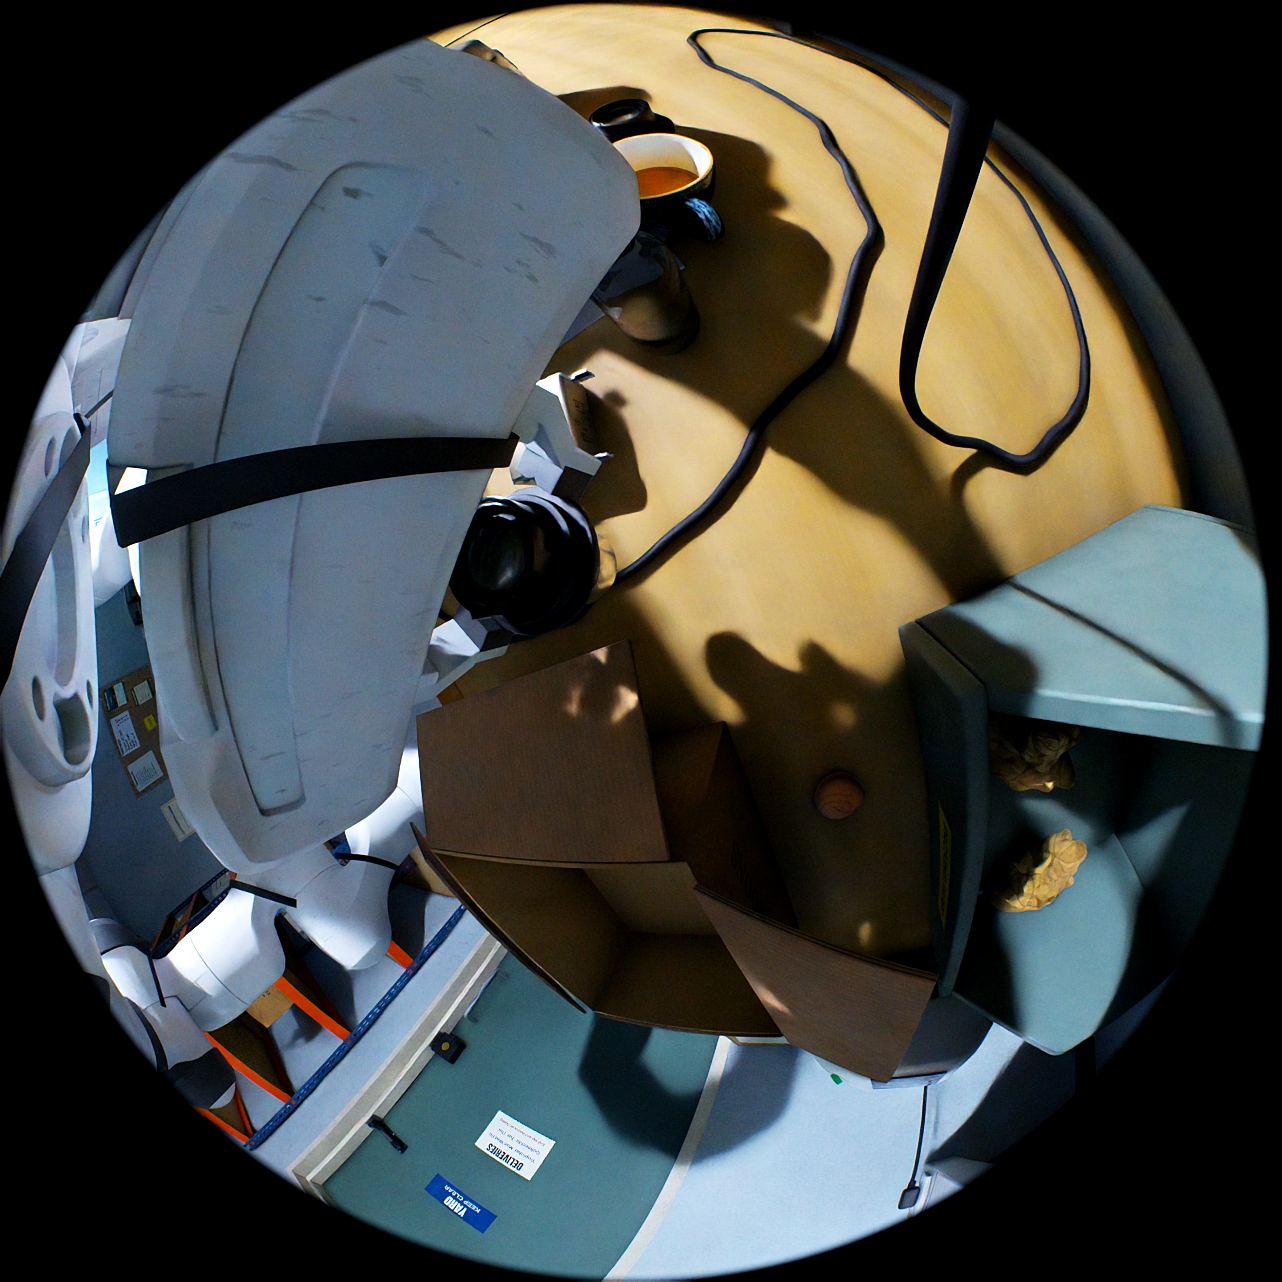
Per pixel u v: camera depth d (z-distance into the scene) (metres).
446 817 0.201
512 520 0.100
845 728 0.201
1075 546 0.109
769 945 0.098
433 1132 0.309
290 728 0.065
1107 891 0.086
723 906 0.109
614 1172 0.228
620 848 0.141
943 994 0.144
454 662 0.120
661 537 0.199
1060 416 0.091
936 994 0.175
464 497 0.068
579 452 0.097
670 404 0.176
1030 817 0.160
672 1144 0.290
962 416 0.122
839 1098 0.248
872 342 0.127
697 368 0.164
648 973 0.284
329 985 0.874
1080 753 0.133
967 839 0.111
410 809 0.444
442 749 0.213
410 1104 0.400
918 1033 0.148
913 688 0.171
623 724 0.152
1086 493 0.097
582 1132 0.353
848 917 0.249
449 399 0.050
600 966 0.289
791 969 0.096
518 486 0.221
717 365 0.160
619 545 0.213
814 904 0.255
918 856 0.208
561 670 0.174
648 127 0.069
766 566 0.189
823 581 0.180
